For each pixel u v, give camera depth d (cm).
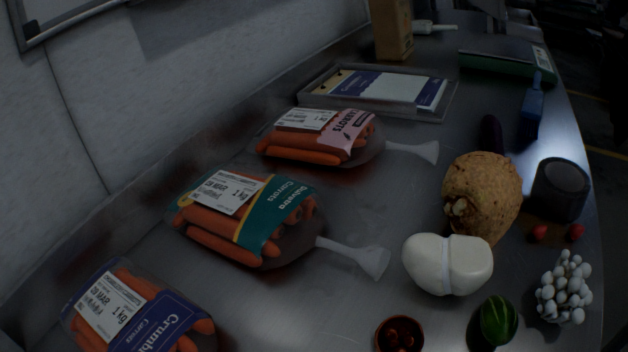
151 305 36.9
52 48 39.7
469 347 30.4
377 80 87.6
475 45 90.1
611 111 30.5
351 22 115.6
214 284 46.1
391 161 61.1
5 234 38.2
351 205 53.8
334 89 87.2
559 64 310.7
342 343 35.3
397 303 37.9
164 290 39.3
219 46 69.4
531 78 78.5
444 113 69.4
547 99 69.3
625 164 151.9
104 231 50.5
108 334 33.7
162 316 35.5
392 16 95.9
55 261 42.9
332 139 60.0
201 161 66.4
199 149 65.4
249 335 38.4
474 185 36.7
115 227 52.3
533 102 57.5
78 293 40.7
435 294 34.6
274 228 44.9
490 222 36.2
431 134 65.7
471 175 37.6
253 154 72.9
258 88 76.7
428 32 127.2
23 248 41.3
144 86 56.8
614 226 120.9
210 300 43.8
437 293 34.1
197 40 64.1
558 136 56.0
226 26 69.5
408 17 103.9
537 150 54.1
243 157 72.7
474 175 37.2
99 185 53.1
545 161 43.8
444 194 41.8
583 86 255.3
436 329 33.6
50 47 39.4
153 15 53.9
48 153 43.6
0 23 30.2
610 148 169.9
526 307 31.5
